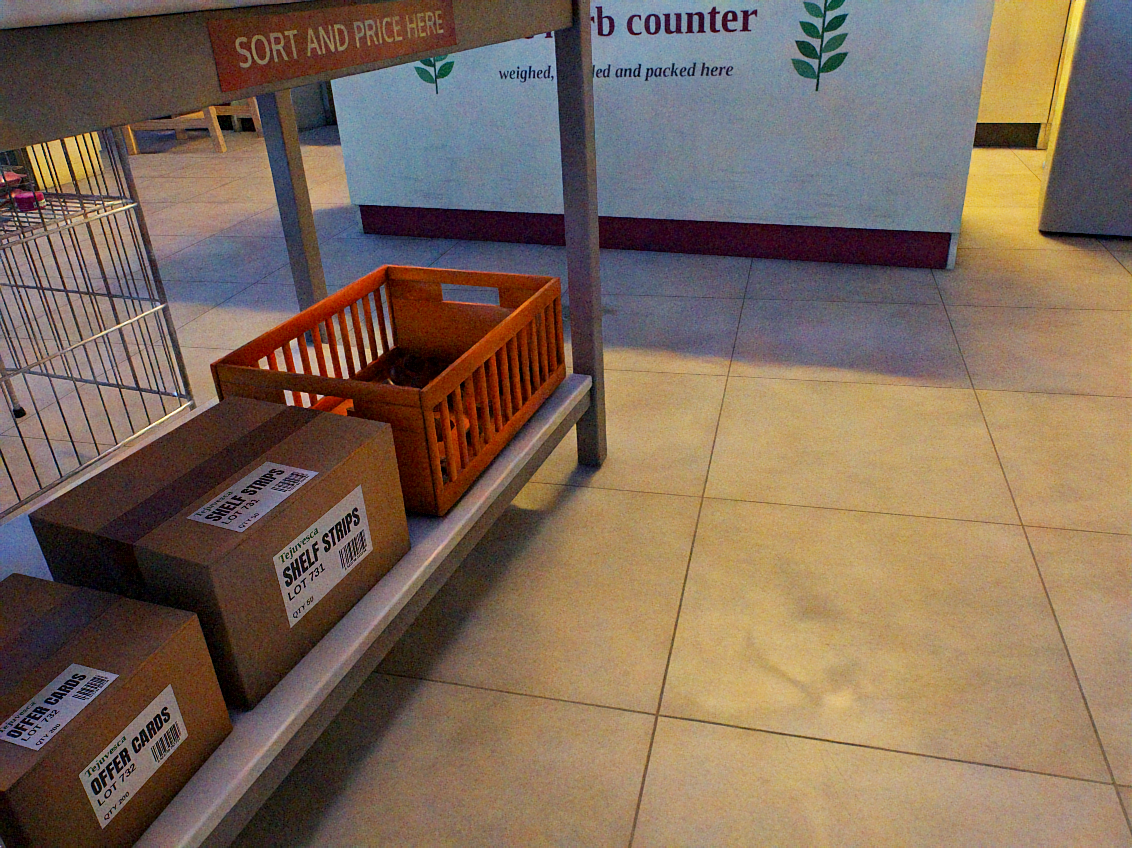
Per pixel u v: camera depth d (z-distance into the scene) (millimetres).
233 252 2757
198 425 932
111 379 1902
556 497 1375
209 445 889
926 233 2201
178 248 2839
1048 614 1074
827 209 2253
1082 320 1880
